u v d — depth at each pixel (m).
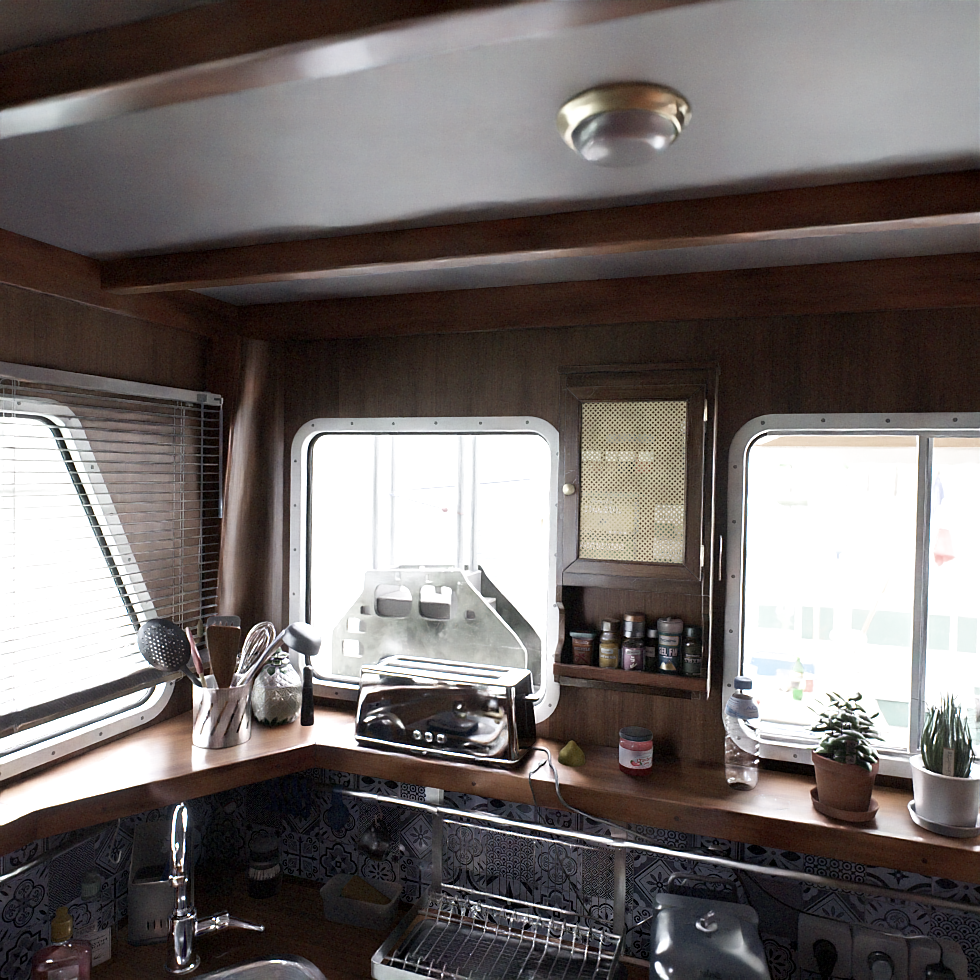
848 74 0.773
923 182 1.020
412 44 0.627
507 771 1.472
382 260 1.305
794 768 1.502
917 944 1.247
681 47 0.730
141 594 1.669
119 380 1.535
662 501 1.474
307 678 1.729
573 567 1.531
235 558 1.895
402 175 1.059
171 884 1.267
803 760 1.492
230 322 1.900
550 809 1.498
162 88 0.708
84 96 0.726
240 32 0.657
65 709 1.437
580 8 0.575
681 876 1.281
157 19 0.688
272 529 1.916
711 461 1.452
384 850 1.564
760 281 1.491
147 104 0.740
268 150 0.983
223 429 1.835
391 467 2.182
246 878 1.648
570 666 1.542
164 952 1.456
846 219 1.053
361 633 2.088
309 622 1.919
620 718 1.621
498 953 1.465
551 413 1.663
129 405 1.629
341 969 1.416
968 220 1.028
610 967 1.313
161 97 0.725
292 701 1.736
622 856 1.432
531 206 1.173
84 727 1.562
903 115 0.858
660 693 1.477
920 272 1.395
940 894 1.264
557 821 1.493
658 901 1.233
